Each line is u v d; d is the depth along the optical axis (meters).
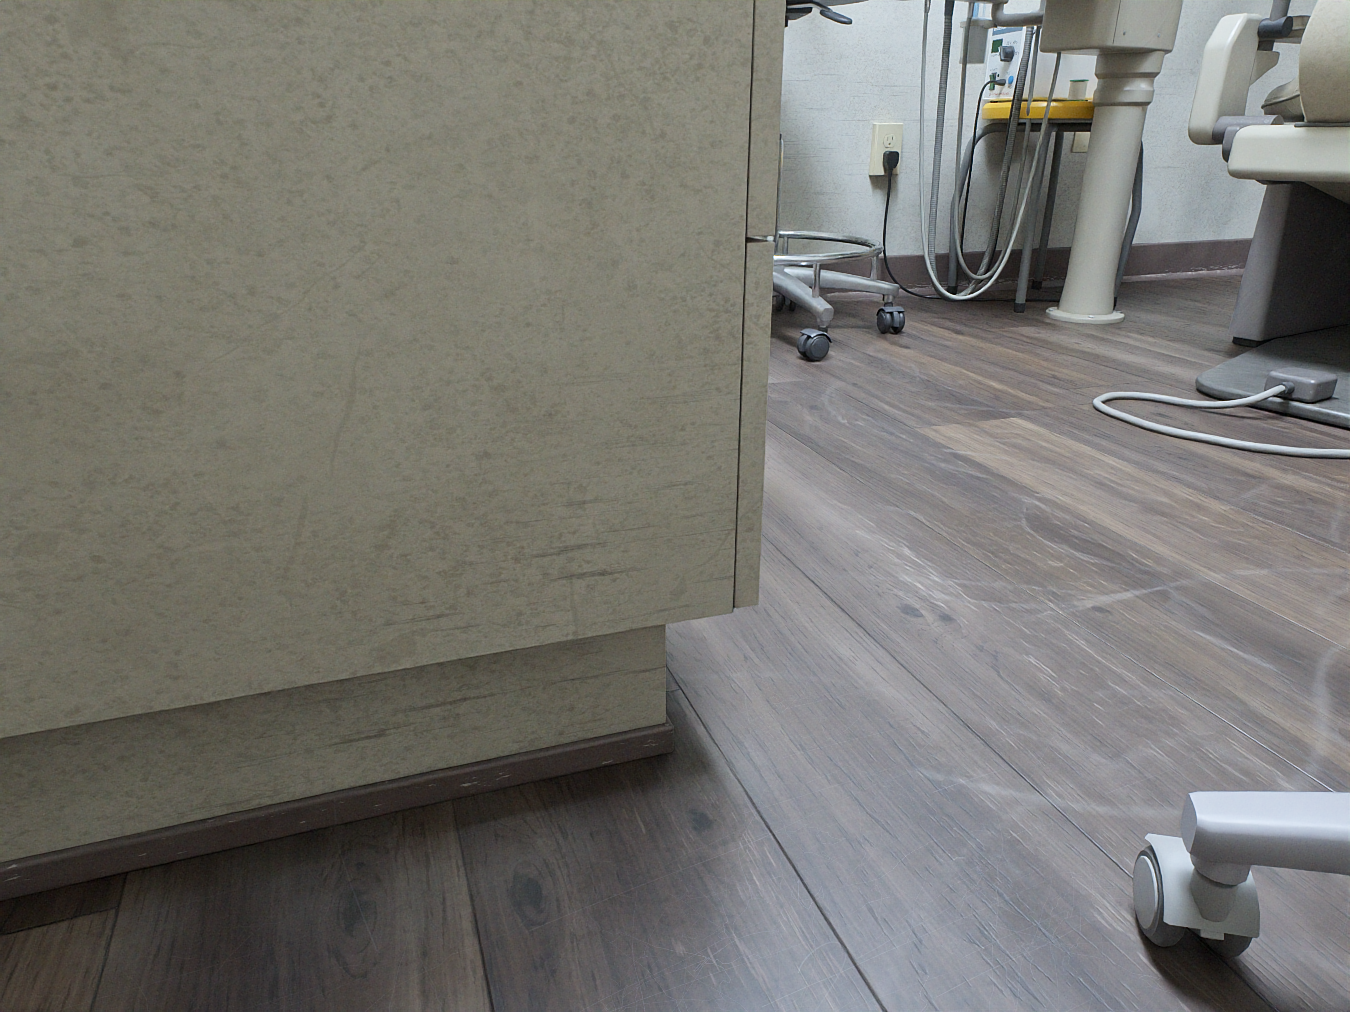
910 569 0.914
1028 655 0.767
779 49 0.471
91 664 0.463
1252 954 0.494
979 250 2.461
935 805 0.597
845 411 1.422
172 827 0.543
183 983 0.473
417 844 0.561
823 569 0.912
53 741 0.505
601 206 0.467
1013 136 2.078
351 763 0.568
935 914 0.515
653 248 0.484
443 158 0.436
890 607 0.841
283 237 0.425
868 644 0.781
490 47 0.426
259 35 0.396
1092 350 1.821
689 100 0.464
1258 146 1.485
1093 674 0.741
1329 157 1.408
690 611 0.570
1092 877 0.542
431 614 0.514
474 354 0.472
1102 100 1.957
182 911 0.515
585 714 0.613
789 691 0.715
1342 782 0.624
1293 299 1.836
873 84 2.206
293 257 0.429
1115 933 0.505
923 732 0.668
